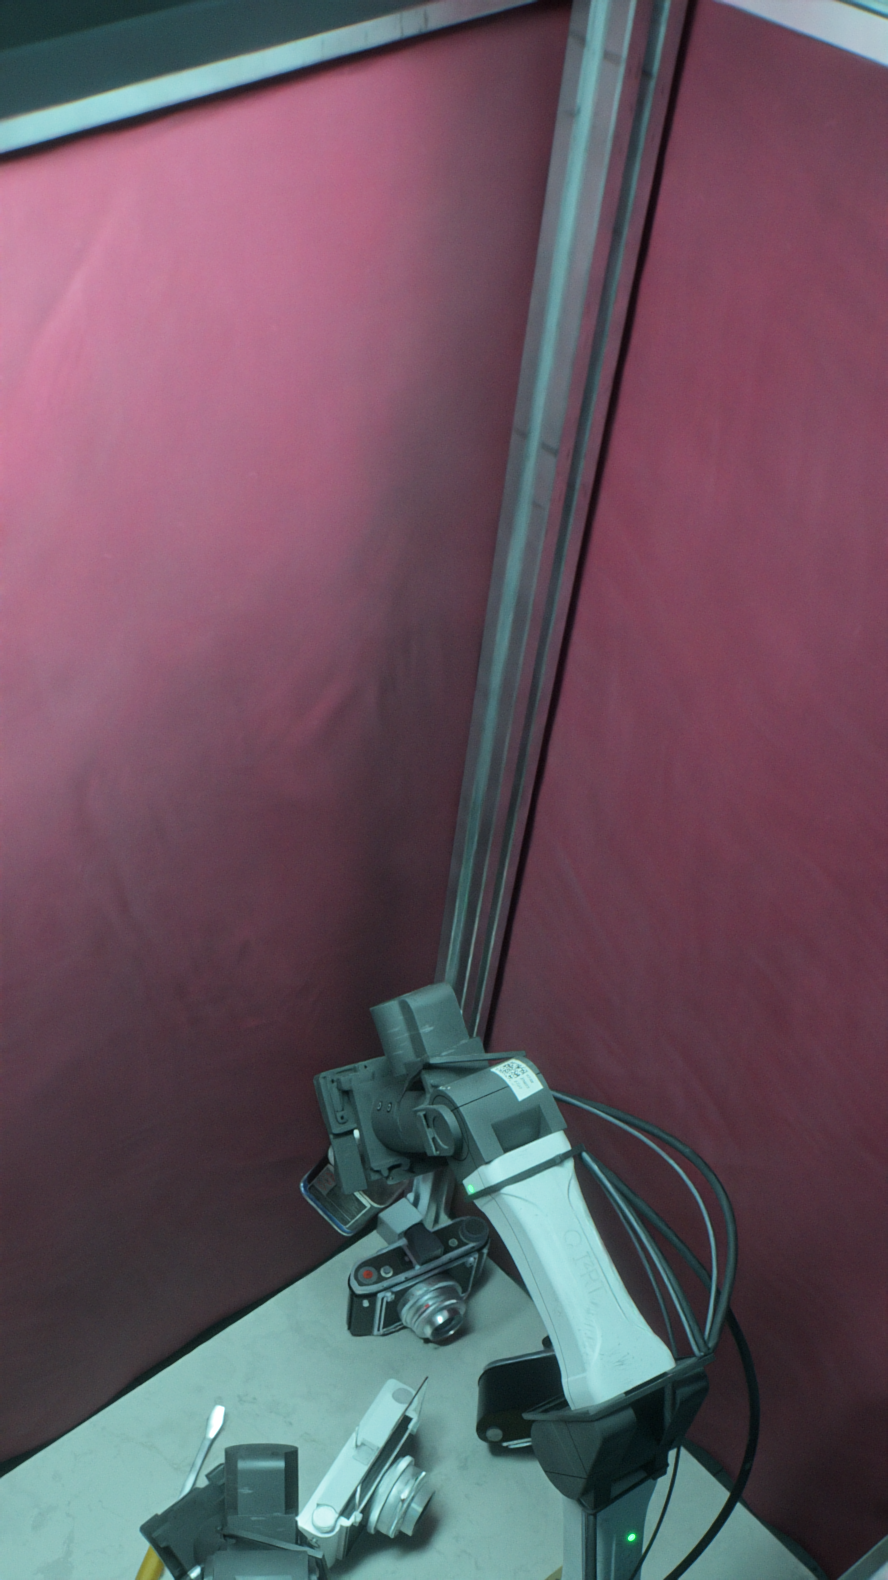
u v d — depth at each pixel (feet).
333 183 2.058
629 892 3.274
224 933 3.214
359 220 2.123
